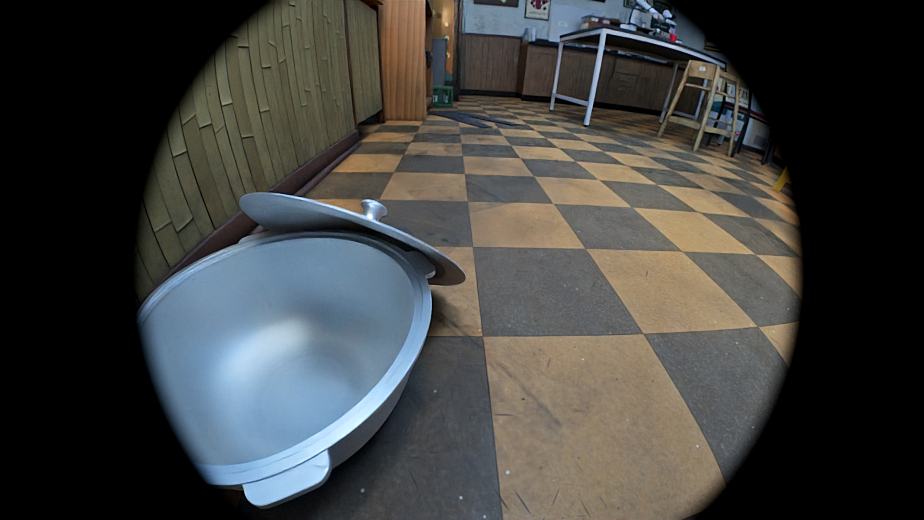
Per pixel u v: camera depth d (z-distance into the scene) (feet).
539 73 14.688
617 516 0.949
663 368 1.516
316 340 1.533
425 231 2.661
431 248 1.122
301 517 0.900
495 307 1.871
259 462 0.610
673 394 1.381
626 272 2.267
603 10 14.417
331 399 1.280
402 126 7.124
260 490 0.547
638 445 1.175
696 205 3.679
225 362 1.285
